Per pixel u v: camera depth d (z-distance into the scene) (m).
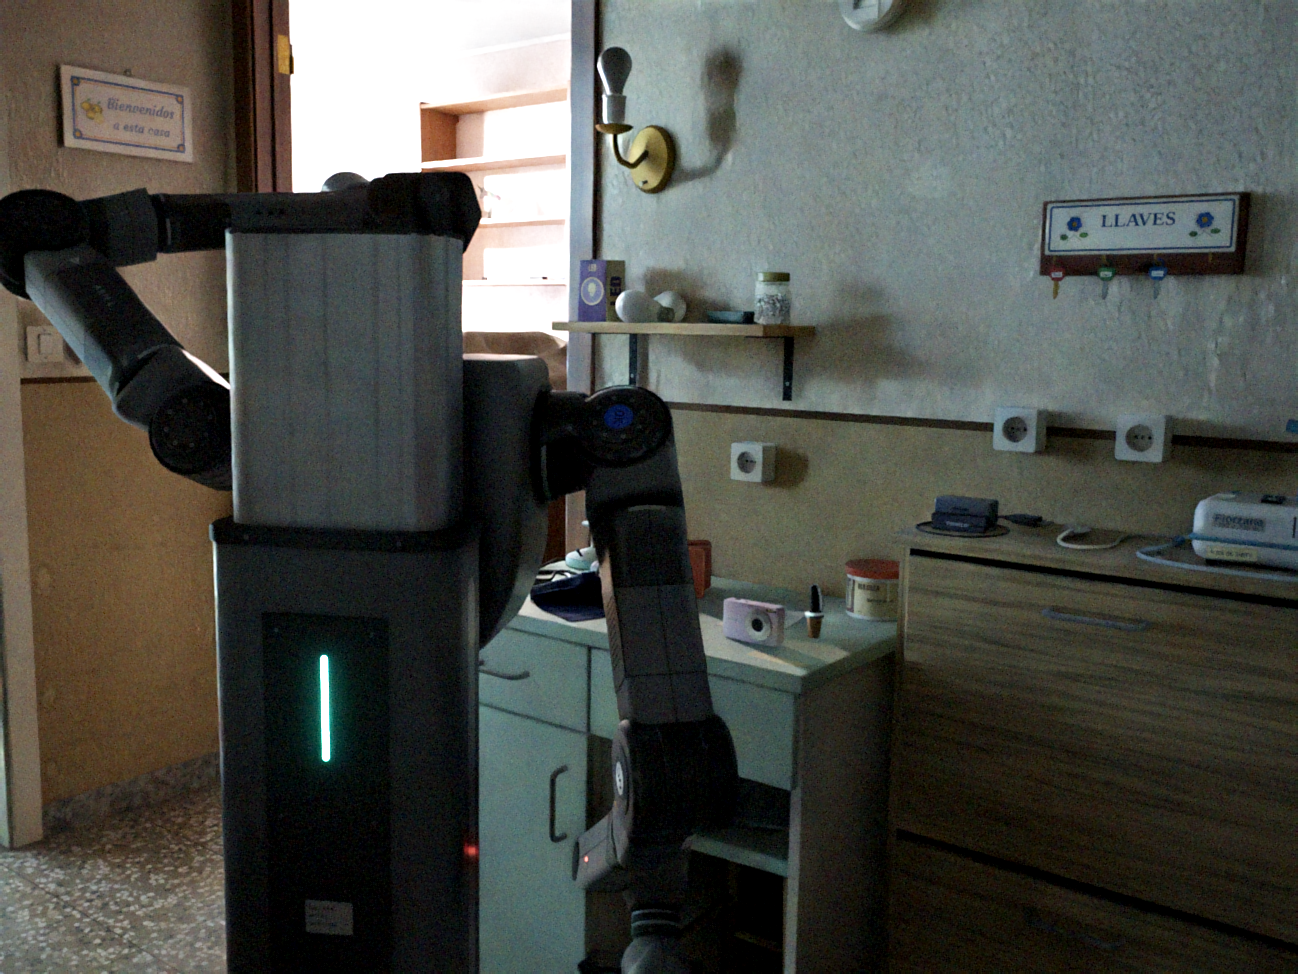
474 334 4.699
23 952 2.279
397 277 1.038
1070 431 1.782
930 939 1.712
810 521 2.067
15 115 2.581
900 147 1.903
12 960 2.250
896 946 1.747
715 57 2.096
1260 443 1.627
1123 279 1.716
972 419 1.873
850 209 1.966
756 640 1.723
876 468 1.981
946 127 1.854
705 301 2.157
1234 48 1.602
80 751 2.833
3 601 2.643
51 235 1.383
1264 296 1.608
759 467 2.068
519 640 1.883
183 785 3.049
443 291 1.054
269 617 1.076
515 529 1.183
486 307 6.223
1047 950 1.607
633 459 1.206
